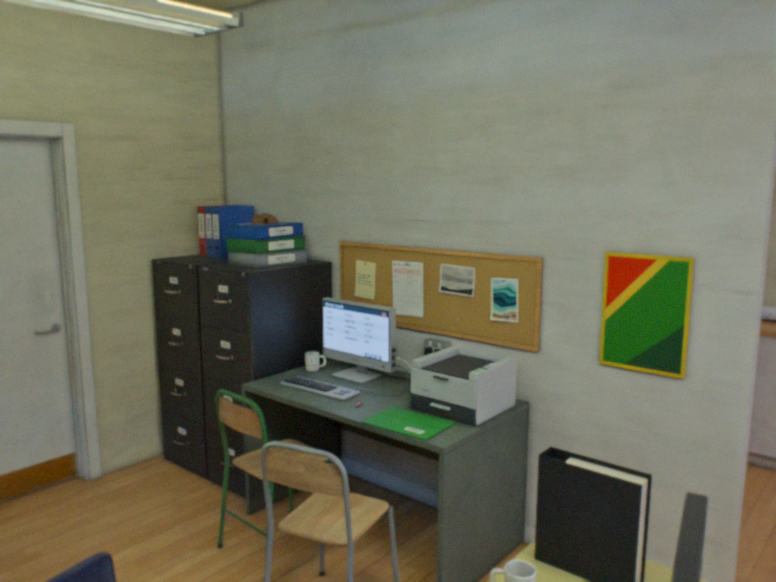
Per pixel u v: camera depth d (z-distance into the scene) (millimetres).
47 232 3740
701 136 2547
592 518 1734
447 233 3375
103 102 3811
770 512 3594
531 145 3012
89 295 3871
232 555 3190
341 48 3676
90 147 3781
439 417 2982
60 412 3908
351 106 3684
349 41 3632
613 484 1684
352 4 3584
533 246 3072
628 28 2670
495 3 3036
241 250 3710
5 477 3704
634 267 2762
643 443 2853
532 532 3273
